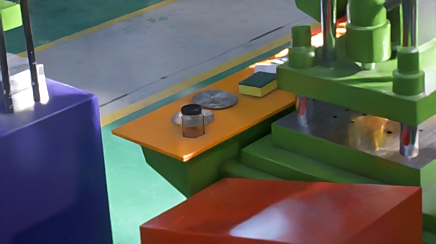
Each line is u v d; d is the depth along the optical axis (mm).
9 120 2704
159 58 5377
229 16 5993
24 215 2707
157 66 5257
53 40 5855
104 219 2928
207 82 4964
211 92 2484
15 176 2662
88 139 2830
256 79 2481
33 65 2783
